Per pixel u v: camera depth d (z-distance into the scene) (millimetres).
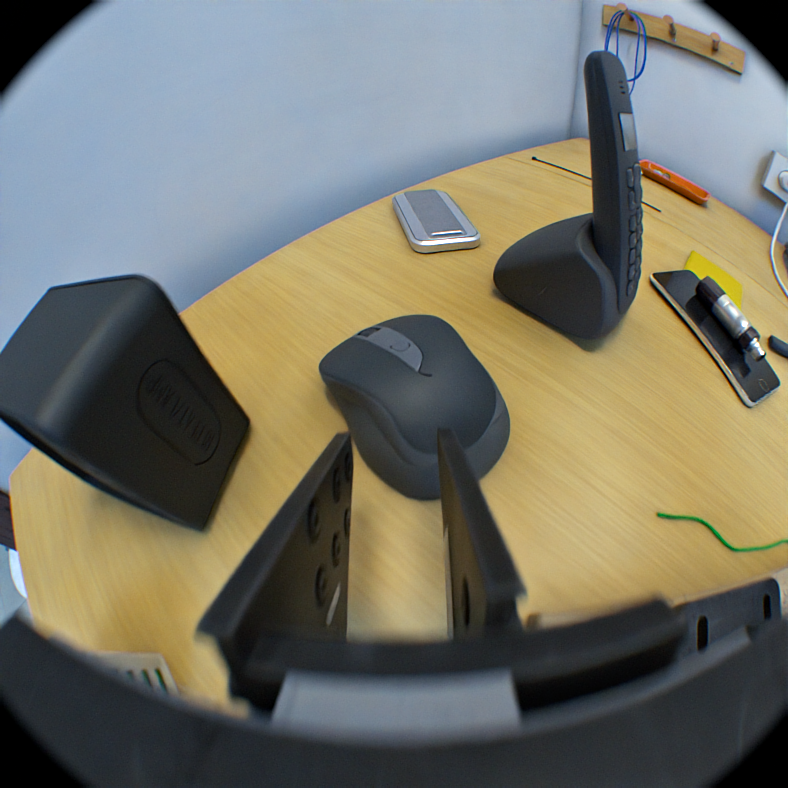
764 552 106
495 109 386
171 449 114
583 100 490
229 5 115
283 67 187
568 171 390
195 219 230
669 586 112
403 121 309
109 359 81
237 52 153
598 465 152
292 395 186
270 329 219
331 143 274
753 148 281
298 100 220
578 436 162
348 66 222
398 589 128
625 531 131
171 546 138
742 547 113
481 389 140
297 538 50
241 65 164
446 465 78
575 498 144
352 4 169
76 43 62
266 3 131
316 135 257
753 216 371
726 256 276
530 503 145
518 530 138
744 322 168
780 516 114
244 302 239
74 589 118
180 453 122
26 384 69
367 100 263
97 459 80
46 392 66
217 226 250
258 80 183
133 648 106
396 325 168
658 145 446
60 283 166
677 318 210
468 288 230
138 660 90
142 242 206
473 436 137
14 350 82
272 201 274
